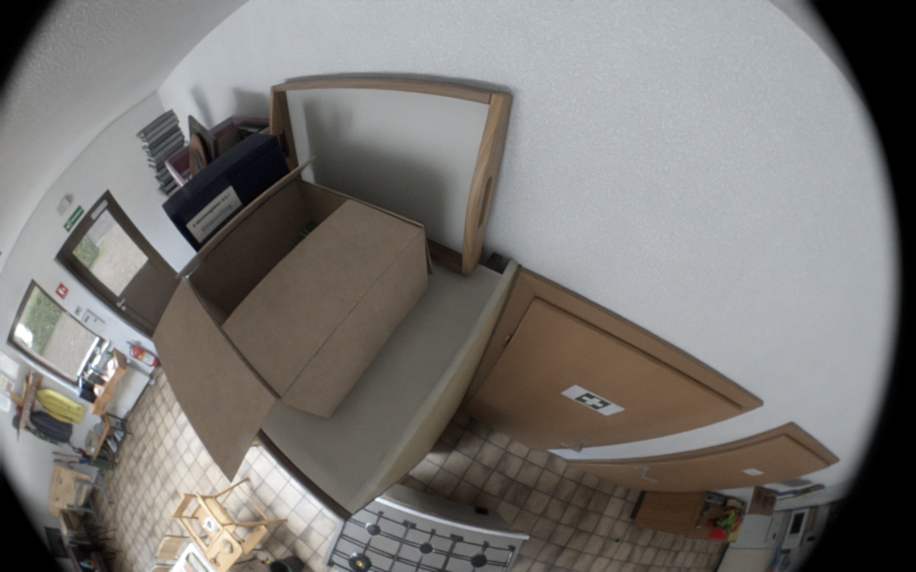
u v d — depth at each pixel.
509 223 0.490
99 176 1.032
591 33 0.184
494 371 1.003
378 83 0.353
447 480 1.833
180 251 2.274
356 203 0.427
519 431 1.632
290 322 0.304
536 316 0.593
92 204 1.053
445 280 0.529
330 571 1.256
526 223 0.466
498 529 0.979
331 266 0.353
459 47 0.286
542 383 0.842
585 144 0.299
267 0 0.305
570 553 1.277
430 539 0.954
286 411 0.380
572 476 1.739
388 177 0.523
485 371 1.112
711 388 0.382
